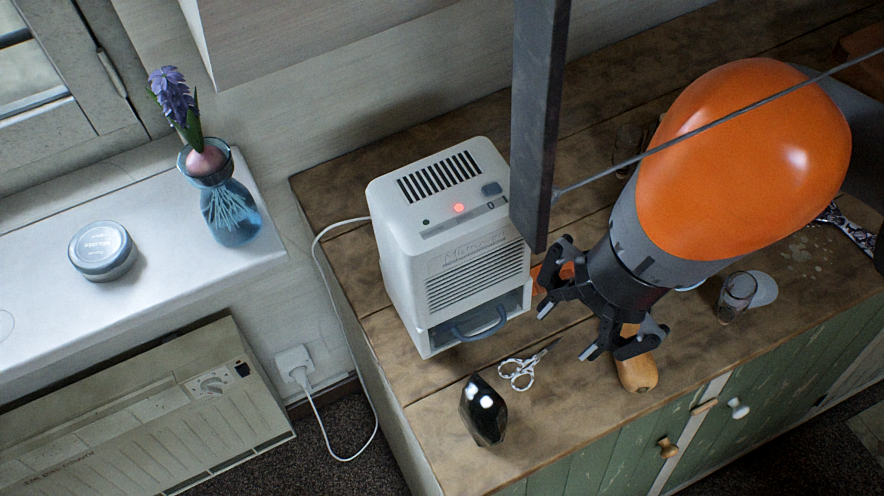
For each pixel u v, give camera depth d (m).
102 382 1.364
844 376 1.621
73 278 1.052
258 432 1.629
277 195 1.297
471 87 1.312
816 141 0.492
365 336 1.127
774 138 0.493
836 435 1.829
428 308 0.958
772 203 0.511
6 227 1.106
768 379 1.311
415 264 0.872
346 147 1.284
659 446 1.324
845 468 1.787
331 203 1.233
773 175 0.501
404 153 1.280
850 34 1.156
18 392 1.382
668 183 0.559
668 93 1.320
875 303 1.245
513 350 1.075
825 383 1.584
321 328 1.682
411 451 1.204
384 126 1.287
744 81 0.506
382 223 0.900
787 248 1.137
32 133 1.063
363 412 1.930
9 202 1.130
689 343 1.065
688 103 0.536
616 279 0.674
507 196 0.896
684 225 0.567
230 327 1.408
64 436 1.316
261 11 0.648
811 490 1.765
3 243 1.091
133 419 1.374
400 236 0.876
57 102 1.054
